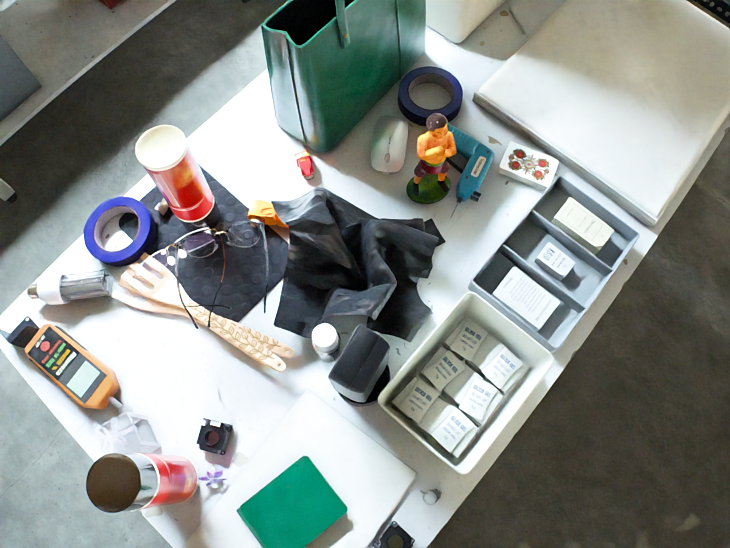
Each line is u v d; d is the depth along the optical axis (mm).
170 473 629
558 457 1543
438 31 985
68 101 1967
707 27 971
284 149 905
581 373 1626
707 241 1774
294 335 799
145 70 2011
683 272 1736
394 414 756
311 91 755
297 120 844
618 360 1639
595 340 1660
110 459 546
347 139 911
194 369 781
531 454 1547
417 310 795
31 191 1837
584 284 821
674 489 1508
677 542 1457
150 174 679
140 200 870
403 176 887
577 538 1467
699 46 953
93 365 754
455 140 884
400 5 799
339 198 870
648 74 927
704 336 1663
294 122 857
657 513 1486
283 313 768
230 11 2110
